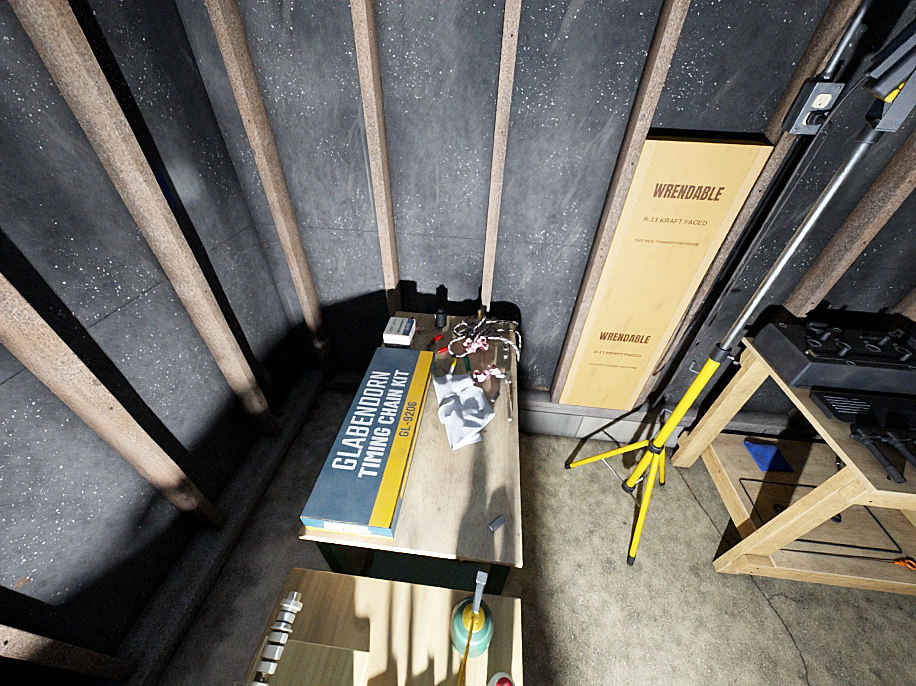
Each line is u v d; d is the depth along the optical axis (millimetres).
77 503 868
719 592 1385
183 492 1083
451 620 631
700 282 1281
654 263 1251
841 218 1171
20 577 768
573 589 1378
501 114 1012
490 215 1202
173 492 1087
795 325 1269
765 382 1653
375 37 984
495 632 673
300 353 1874
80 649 825
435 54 1011
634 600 1355
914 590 1265
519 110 1075
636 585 1395
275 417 1659
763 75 963
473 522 793
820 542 1334
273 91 1114
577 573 1422
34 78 716
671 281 1287
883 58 607
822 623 1316
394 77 1057
